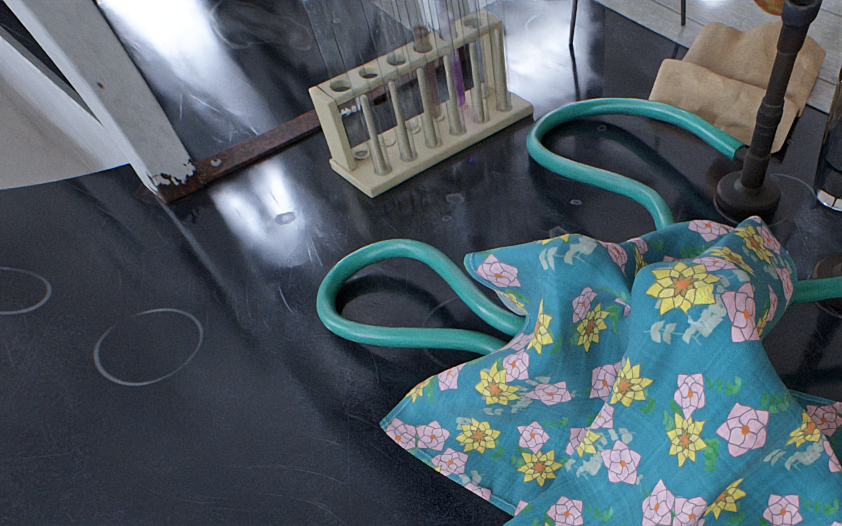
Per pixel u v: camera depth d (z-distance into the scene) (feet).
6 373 1.571
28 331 1.639
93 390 1.552
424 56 1.860
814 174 1.957
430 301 1.691
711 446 1.104
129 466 1.443
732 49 2.229
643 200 1.627
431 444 1.462
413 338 1.497
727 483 1.133
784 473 1.213
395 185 1.932
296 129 2.065
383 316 1.665
